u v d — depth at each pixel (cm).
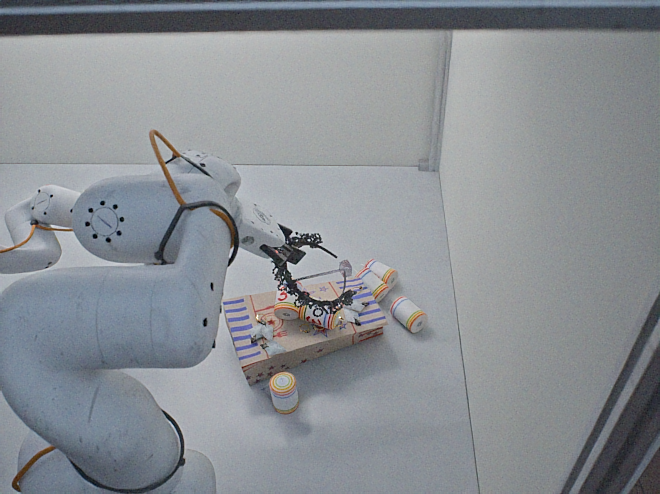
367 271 129.2
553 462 57.5
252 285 136.2
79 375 46.1
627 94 42.1
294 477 99.4
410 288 133.6
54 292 43.4
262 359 108.3
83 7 21.0
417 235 148.1
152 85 161.4
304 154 173.0
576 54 53.2
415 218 153.5
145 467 51.0
